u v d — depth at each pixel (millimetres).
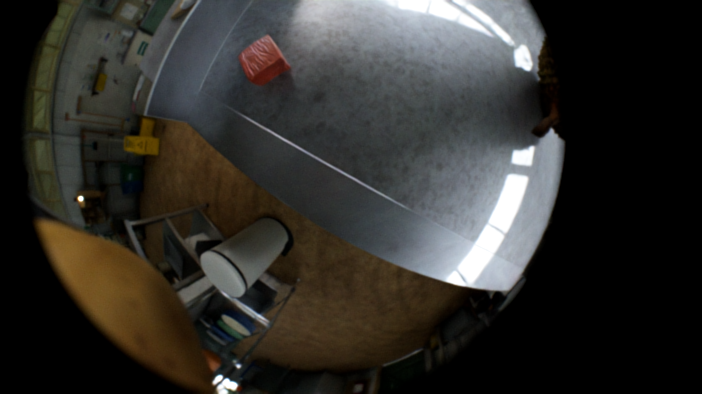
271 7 161
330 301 862
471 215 69
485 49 63
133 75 1606
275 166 140
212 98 178
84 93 831
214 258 558
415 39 100
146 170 2129
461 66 81
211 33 160
